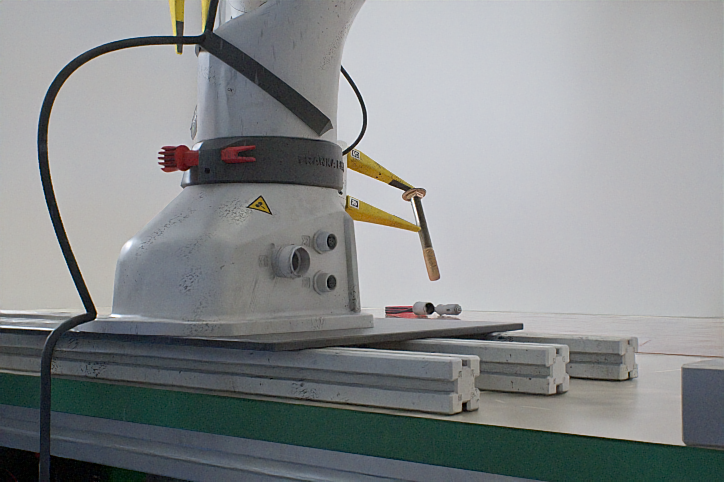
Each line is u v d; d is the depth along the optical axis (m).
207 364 0.664
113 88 2.280
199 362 0.669
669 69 1.801
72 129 2.192
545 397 0.622
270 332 0.669
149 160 2.357
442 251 2.091
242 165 0.731
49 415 0.630
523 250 1.974
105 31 2.265
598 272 1.875
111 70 2.276
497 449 0.508
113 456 0.710
